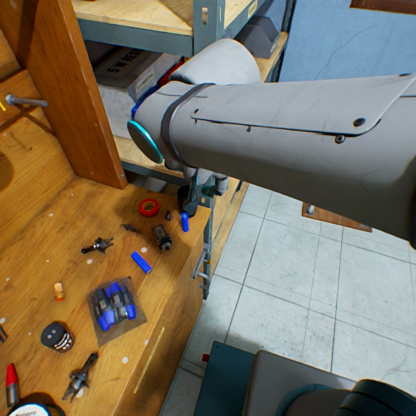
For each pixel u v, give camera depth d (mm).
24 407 454
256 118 151
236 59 272
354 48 1450
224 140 171
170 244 714
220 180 471
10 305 624
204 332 1365
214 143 180
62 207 808
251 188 1992
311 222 1799
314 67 1589
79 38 531
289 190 149
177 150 228
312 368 488
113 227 762
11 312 614
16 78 600
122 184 837
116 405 507
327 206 134
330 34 1445
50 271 677
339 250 1664
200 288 1145
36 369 543
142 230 756
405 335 1357
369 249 1668
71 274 672
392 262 1612
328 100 129
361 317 1412
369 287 1514
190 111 204
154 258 701
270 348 1319
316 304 1454
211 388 967
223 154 177
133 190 852
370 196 107
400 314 1421
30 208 760
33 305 624
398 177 95
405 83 112
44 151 748
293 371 484
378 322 1397
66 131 734
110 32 536
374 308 1441
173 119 217
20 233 749
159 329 690
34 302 628
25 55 588
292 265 1599
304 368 487
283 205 1890
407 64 1415
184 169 425
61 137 764
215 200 1206
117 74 789
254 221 1802
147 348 636
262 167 153
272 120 142
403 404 271
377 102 111
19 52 588
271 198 1931
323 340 1342
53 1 472
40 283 658
